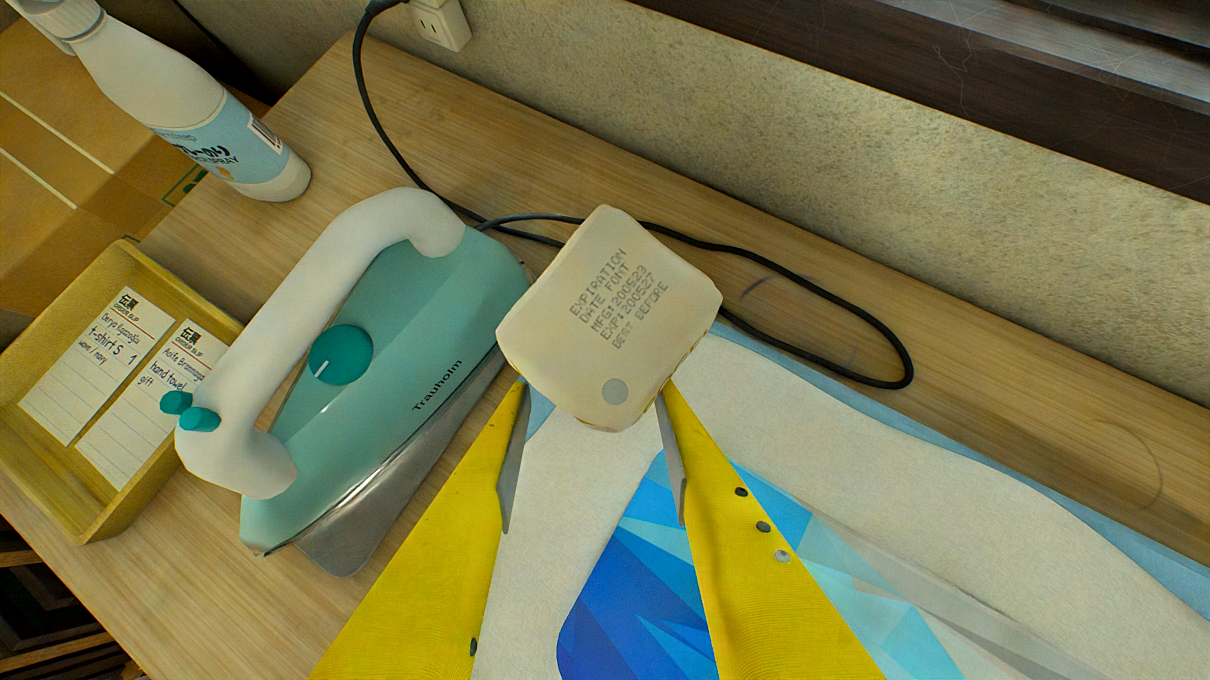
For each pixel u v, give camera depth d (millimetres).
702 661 230
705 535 82
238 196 472
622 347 98
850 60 258
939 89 245
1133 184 239
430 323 315
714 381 278
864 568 236
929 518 244
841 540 241
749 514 84
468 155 461
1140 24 205
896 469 253
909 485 250
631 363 98
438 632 65
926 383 350
